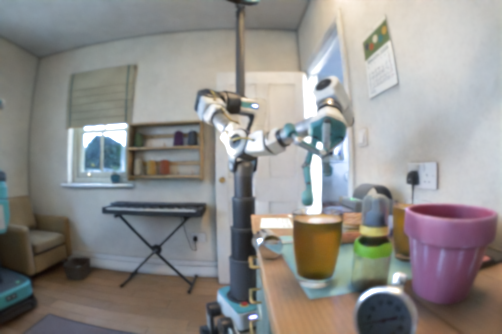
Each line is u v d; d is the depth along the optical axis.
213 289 1.991
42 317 1.176
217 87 2.087
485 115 0.410
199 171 2.270
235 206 1.147
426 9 0.546
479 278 0.263
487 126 0.407
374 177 1.007
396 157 0.832
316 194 2.114
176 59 2.260
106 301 1.598
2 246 1.462
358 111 1.142
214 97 1.002
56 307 1.348
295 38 2.288
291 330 0.237
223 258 2.091
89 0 1.502
